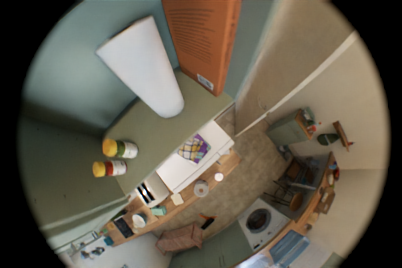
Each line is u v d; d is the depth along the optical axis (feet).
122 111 0.916
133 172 0.754
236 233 3.212
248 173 5.040
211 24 0.277
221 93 0.878
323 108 1.915
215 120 5.813
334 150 2.009
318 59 0.493
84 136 0.594
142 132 0.837
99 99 0.581
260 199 4.361
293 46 0.859
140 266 1.604
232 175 5.072
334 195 1.346
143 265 1.756
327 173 1.958
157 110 0.702
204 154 1.468
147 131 0.836
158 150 0.792
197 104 0.871
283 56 1.238
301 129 2.798
